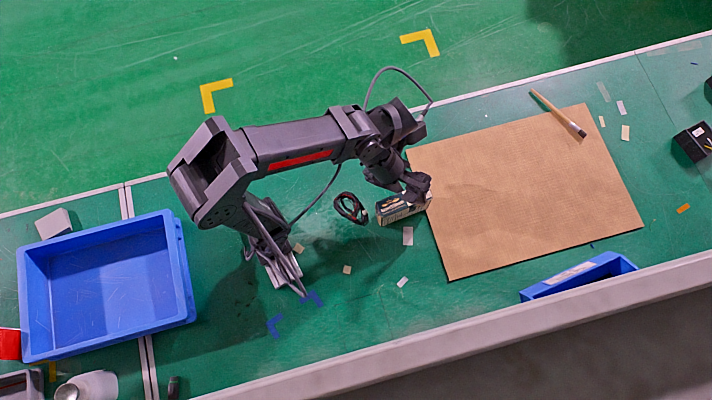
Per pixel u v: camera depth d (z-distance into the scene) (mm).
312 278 938
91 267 946
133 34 2073
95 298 927
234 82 1990
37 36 2079
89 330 909
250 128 561
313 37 2050
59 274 943
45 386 888
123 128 1936
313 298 925
